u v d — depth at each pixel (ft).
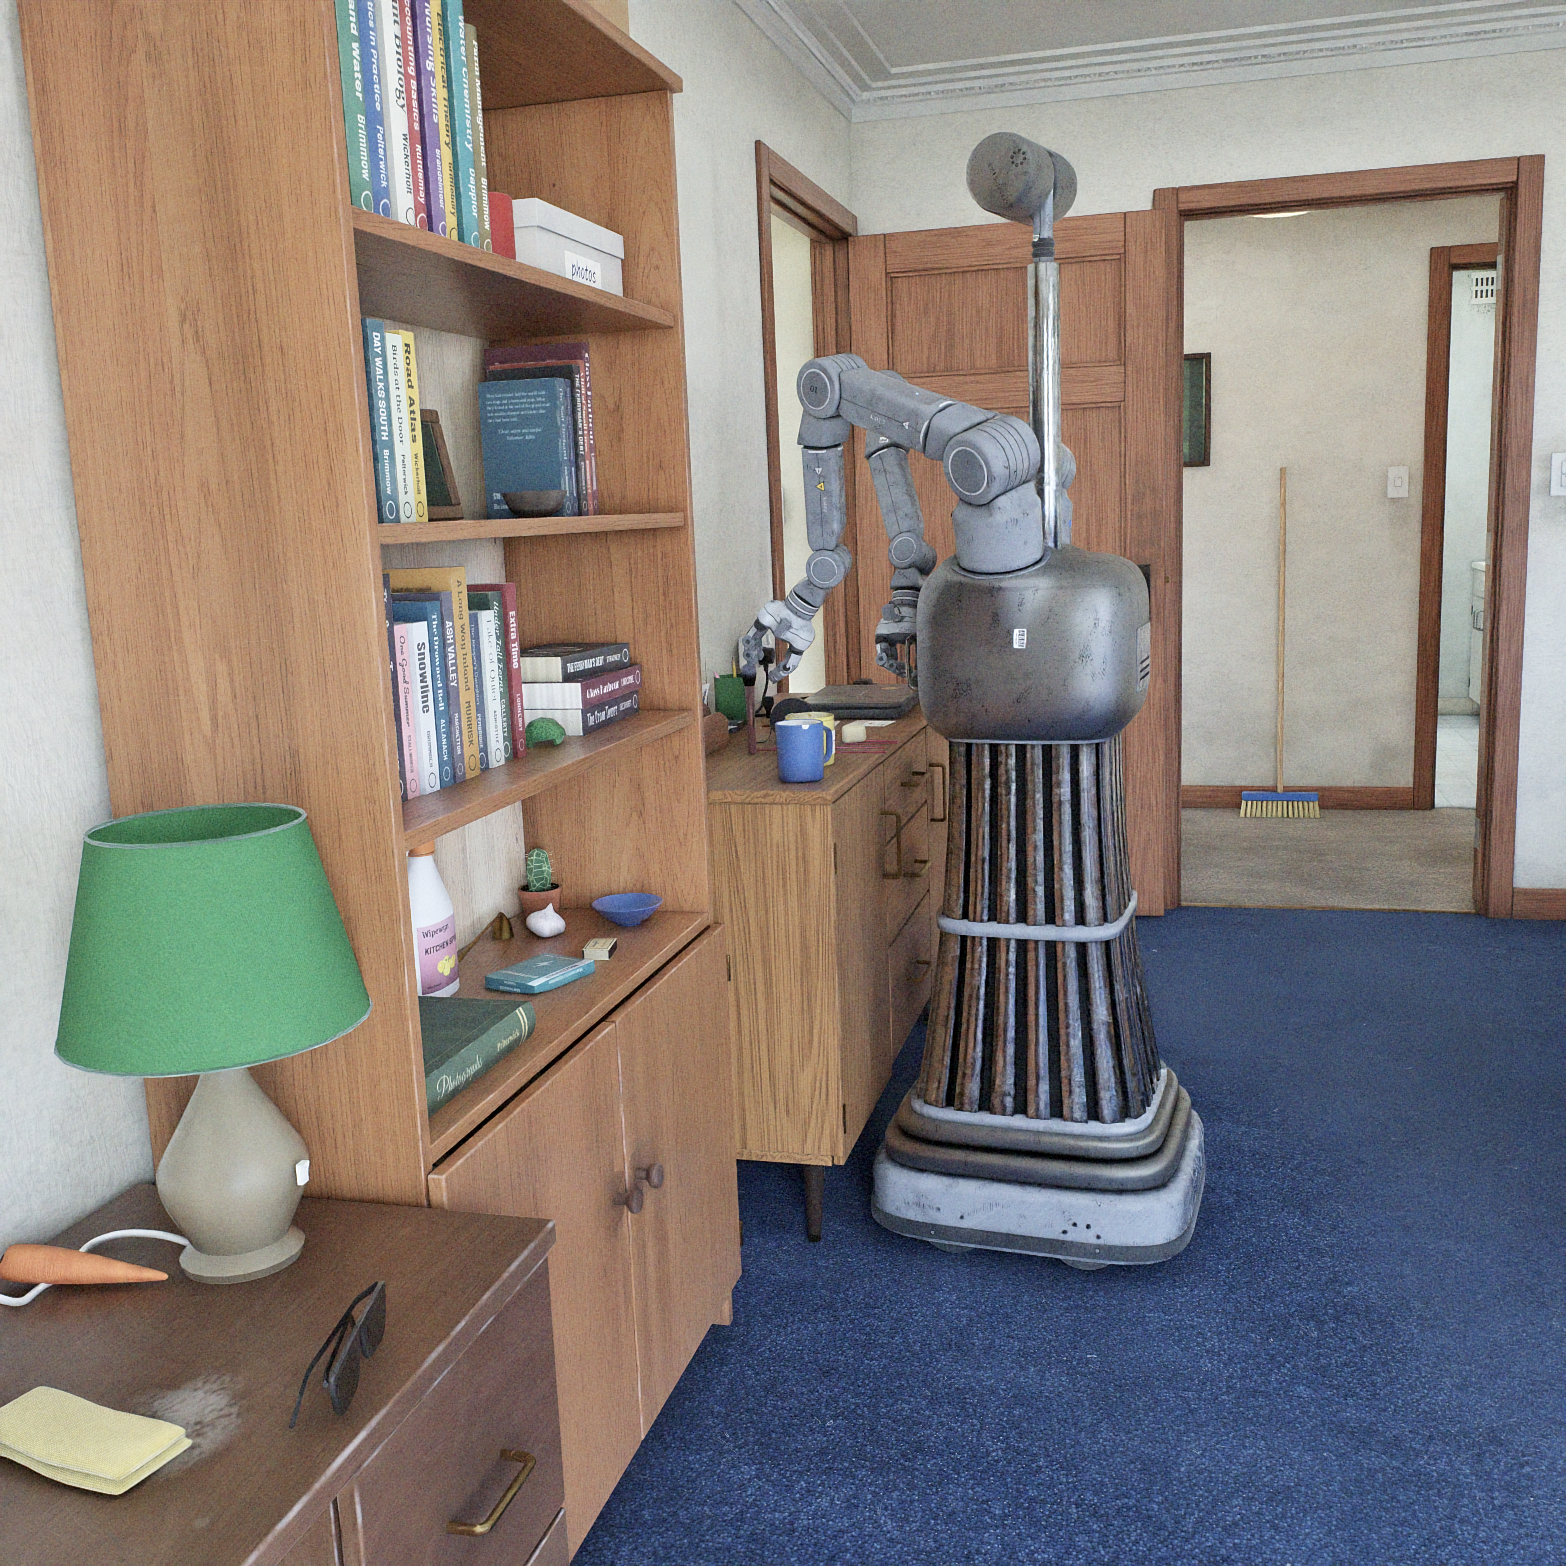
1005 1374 7.325
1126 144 14.295
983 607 7.897
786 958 8.233
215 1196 4.162
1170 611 14.891
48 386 4.613
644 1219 6.460
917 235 14.498
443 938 6.240
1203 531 19.739
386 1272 4.277
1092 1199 8.127
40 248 4.577
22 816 4.524
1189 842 18.339
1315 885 16.118
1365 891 15.799
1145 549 14.443
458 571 5.522
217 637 4.595
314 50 4.191
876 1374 7.368
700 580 10.592
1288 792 19.555
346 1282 4.230
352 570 4.442
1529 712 14.281
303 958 4.073
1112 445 14.395
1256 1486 6.427
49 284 4.613
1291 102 13.881
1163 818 14.848
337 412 4.365
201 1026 3.904
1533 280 13.595
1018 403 14.521
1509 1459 6.537
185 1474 3.395
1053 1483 6.499
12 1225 4.498
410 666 5.243
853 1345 7.631
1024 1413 7.006
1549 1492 6.314
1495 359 14.239
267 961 3.993
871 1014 9.039
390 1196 4.793
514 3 5.618
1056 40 13.554
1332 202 13.987
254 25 4.222
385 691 4.505
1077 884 8.239
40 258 4.577
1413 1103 10.338
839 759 8.986
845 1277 8.308
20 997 4.522
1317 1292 7.958
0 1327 4.062
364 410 4.381
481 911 7.220
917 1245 8.635
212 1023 3.912
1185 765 20.323
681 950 7.555
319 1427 3.552
